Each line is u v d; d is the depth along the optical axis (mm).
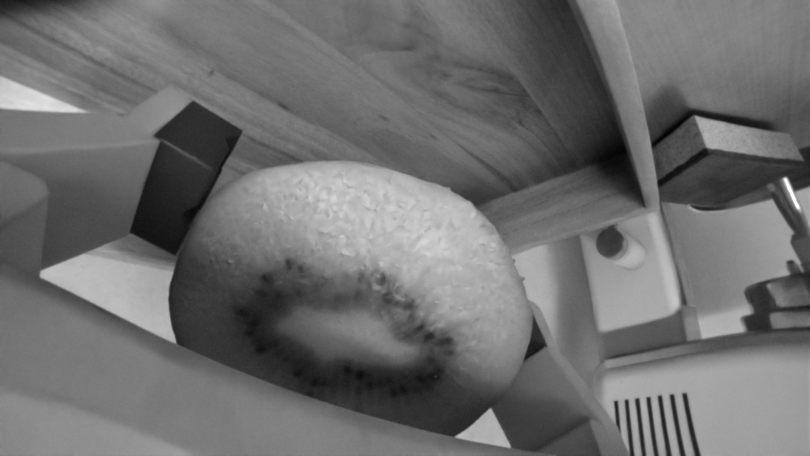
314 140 188
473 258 56
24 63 90
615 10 85
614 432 62
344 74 163
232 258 54
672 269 485
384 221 54
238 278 55
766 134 206
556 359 71
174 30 129
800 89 180
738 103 190
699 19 139
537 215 260
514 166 242
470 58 156
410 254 56
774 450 320
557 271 734
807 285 356
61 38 99
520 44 148
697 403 376
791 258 668
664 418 400
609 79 110
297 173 52
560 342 661
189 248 54
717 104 192
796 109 196
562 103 183
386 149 220
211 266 55
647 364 443
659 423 404
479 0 128
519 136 211
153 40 126
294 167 52
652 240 506
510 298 58
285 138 173
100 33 109
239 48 143
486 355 60
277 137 169
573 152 227
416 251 56
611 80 111
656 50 157
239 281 55
